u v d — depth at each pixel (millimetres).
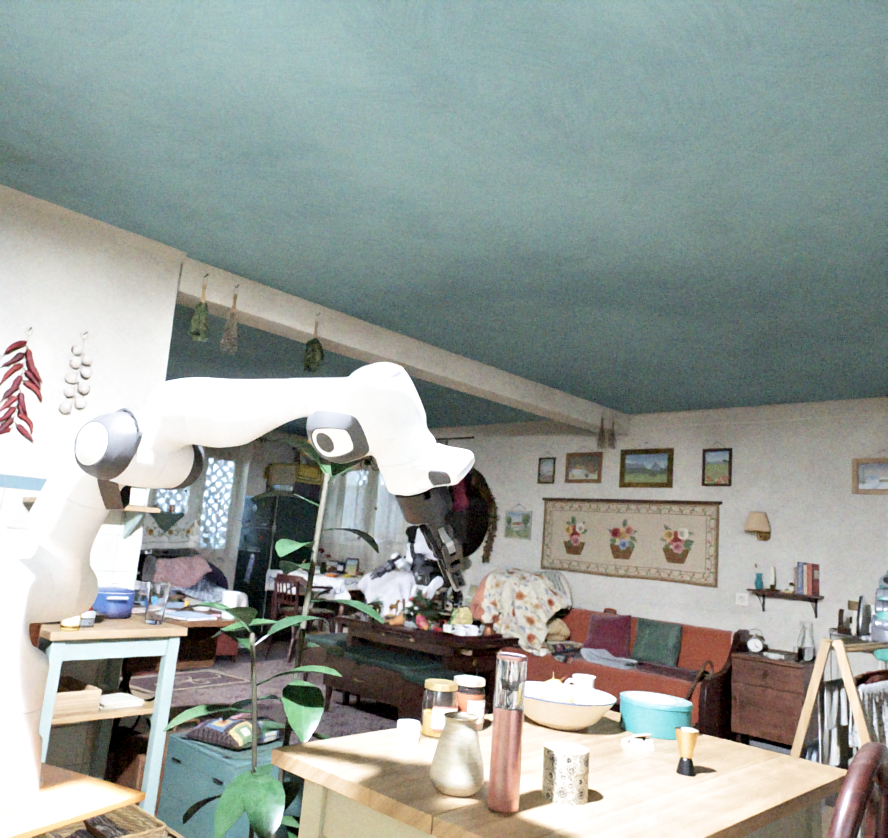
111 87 2186
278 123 2286
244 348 5085
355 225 2958
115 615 2925
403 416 1010
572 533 6455
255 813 1590
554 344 4369
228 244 3271
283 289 3798
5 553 2869
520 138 2254
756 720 4846
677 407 5816
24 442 2940
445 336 4387
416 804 1196
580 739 1718
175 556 7532
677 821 1233
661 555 5872
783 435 5411
